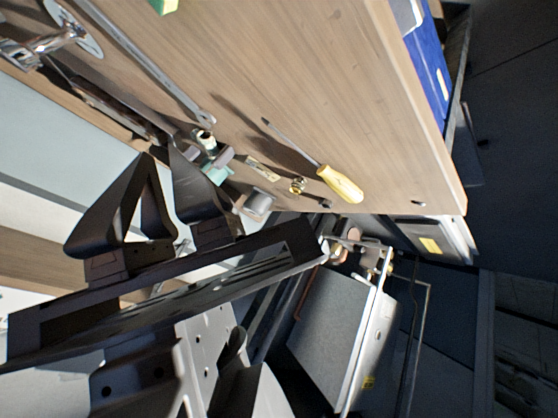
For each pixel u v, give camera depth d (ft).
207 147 1.130
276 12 0.408
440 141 0.566
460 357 5.327
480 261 5.782
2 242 1.066
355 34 0.380
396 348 6.468
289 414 0.246
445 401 5.033
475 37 1.766
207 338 0.201
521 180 2.828
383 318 1.607
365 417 5.939
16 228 1.273
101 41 0.790
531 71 1.798
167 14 0.533
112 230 0.236
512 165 2.687
